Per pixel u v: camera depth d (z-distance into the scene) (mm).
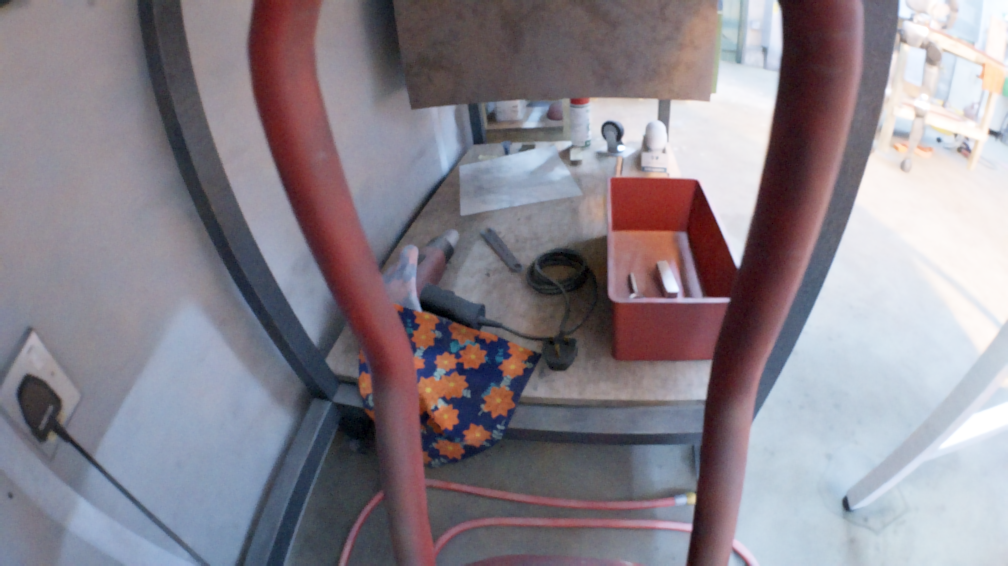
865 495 430
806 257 107
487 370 558
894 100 1572
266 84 78
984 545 322
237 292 415
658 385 533
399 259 619
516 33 633
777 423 627
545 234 837
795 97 80
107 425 174
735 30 3603
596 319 638
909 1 1108
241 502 358
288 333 440
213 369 359
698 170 1452
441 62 669
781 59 80
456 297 623
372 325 139
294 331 453
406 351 159
